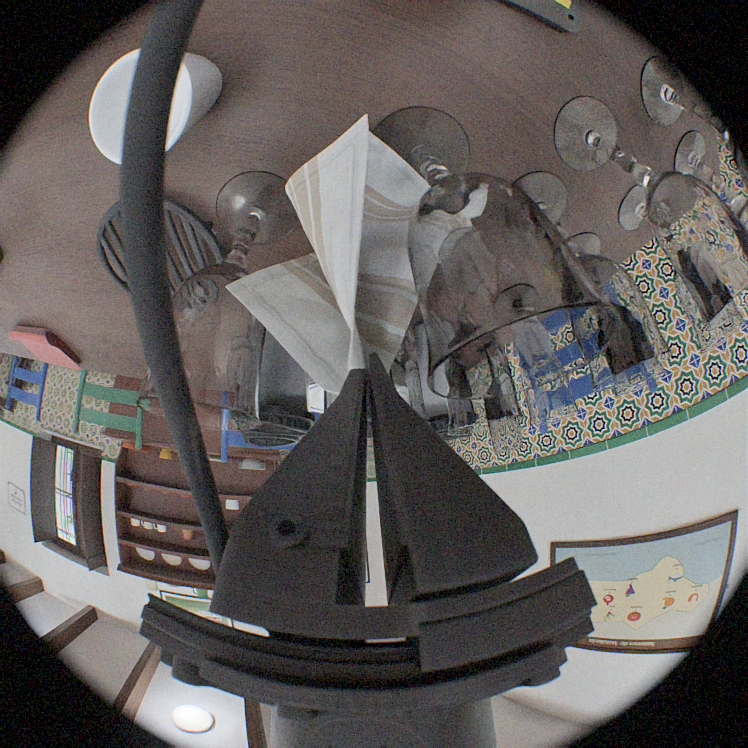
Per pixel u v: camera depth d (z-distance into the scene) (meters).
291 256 0.249
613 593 0.388
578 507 0.758
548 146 0.122
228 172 0.145
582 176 0.138
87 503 0.971
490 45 0.053
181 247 0.187
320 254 0.107
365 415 0.080
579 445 0.835
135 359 0.405
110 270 0.174
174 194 0.144
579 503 0.760
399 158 0.151
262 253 0.238
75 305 0.208
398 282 0.120
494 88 0.087
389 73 0.087
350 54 0.072
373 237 0.148
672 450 0.413
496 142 0.133
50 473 0.895
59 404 1.154
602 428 0.742
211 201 0.165
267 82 0.082
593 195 0.153
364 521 0.069
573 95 0.066
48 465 0.893
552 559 0.761
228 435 0.825
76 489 1.088
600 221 0.181
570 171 0.138
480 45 0.055
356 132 0.067
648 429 0.531
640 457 0.547
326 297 0.129
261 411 0.213
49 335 0.224
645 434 0.540
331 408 0.063
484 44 0.053
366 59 0.076
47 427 0.977
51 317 0.199
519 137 0.123
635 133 0.063
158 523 1.238
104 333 0.297
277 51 0.060
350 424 0.057
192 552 1.304
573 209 0.178
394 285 0.120
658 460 0.464
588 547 0.620
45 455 0.878
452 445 1.661
